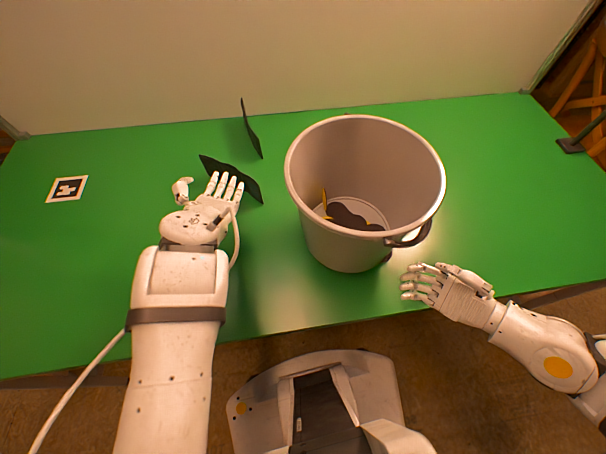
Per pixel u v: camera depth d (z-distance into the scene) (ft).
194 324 0.920
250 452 2.408
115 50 2.212
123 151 2.631
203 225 1.196
